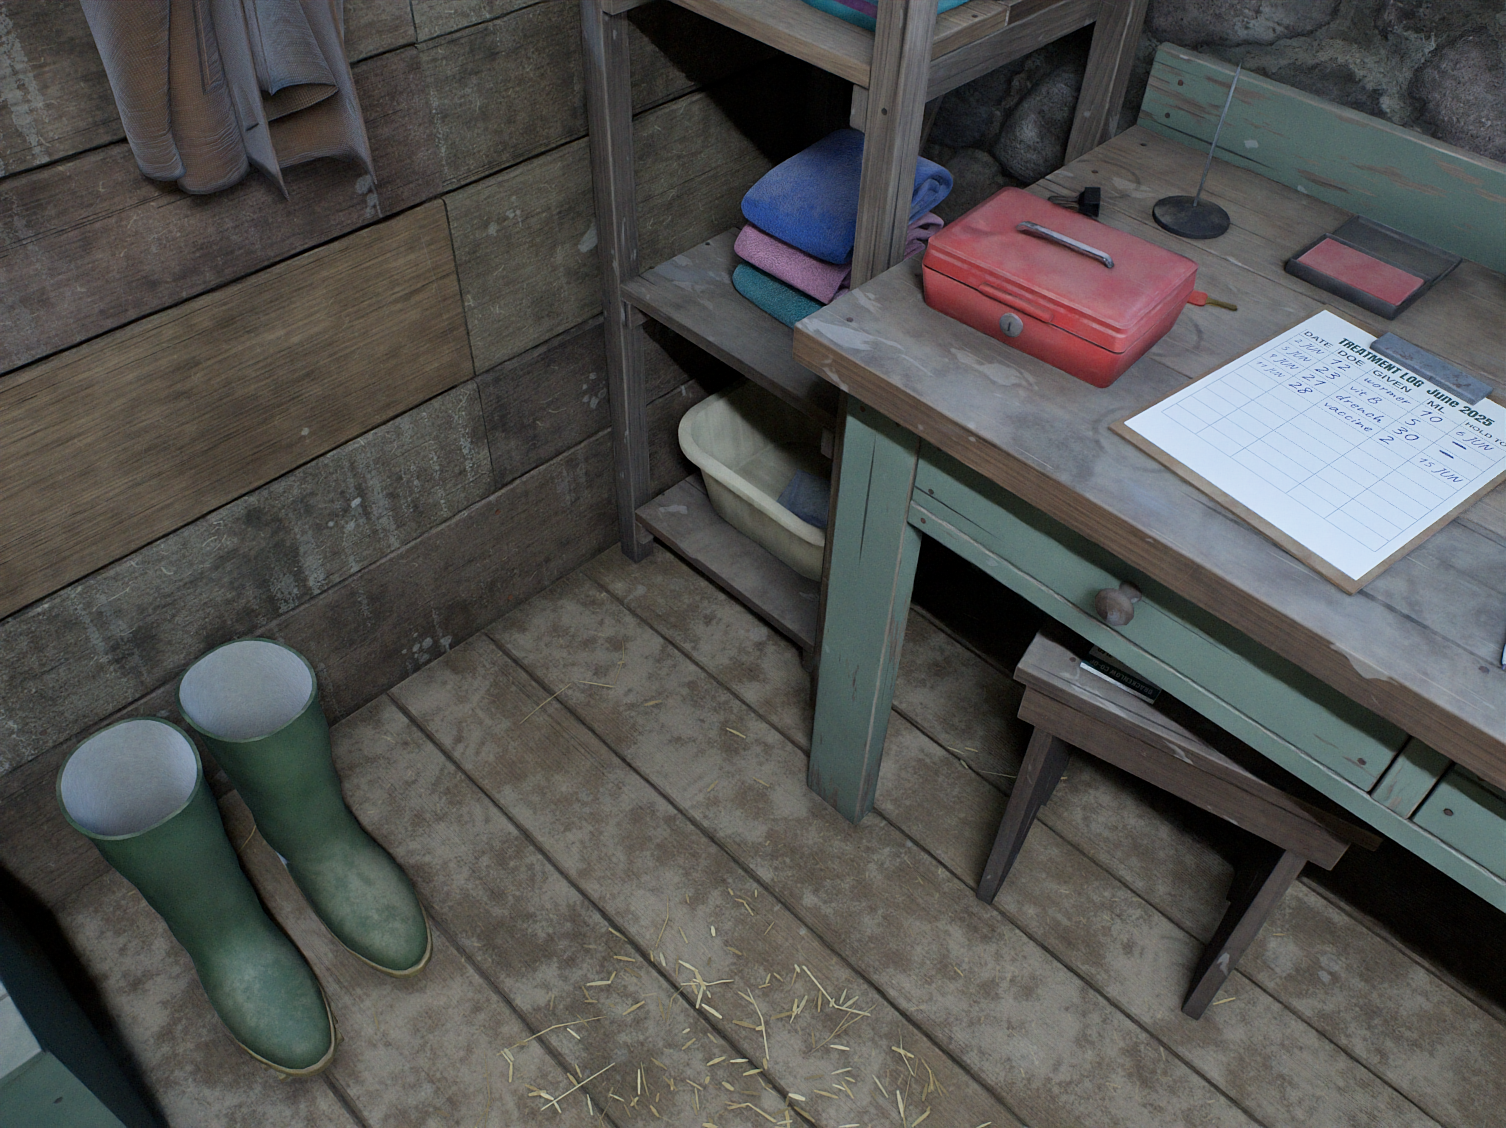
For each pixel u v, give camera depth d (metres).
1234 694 0.976
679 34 1.441
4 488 1.134
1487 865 0.884
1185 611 0.968
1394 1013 1.426
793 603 1.689
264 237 1.188
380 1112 1.315
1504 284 1.137
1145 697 1.167
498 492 1.651
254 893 1.362
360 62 1.175
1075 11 1.252
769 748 1.664
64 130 1.005
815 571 1.695
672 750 1.657
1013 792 1.358
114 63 0.919
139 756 1.249
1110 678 1.182
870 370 1.018
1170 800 1.624
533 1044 1.371
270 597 1.445
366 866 1.410
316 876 1.392
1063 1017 1.411
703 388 1.864
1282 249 1.169
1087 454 0.947
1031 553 1.064
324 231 1.233
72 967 1.418
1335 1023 1.415
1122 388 1.008
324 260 1.254
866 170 1.120
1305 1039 1.400
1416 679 0.797
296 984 1.329
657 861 1.537
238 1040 1.333
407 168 1.264
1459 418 0.986
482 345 1.478
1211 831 1.592
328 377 1.338
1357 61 1.198
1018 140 1.507
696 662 1.772
